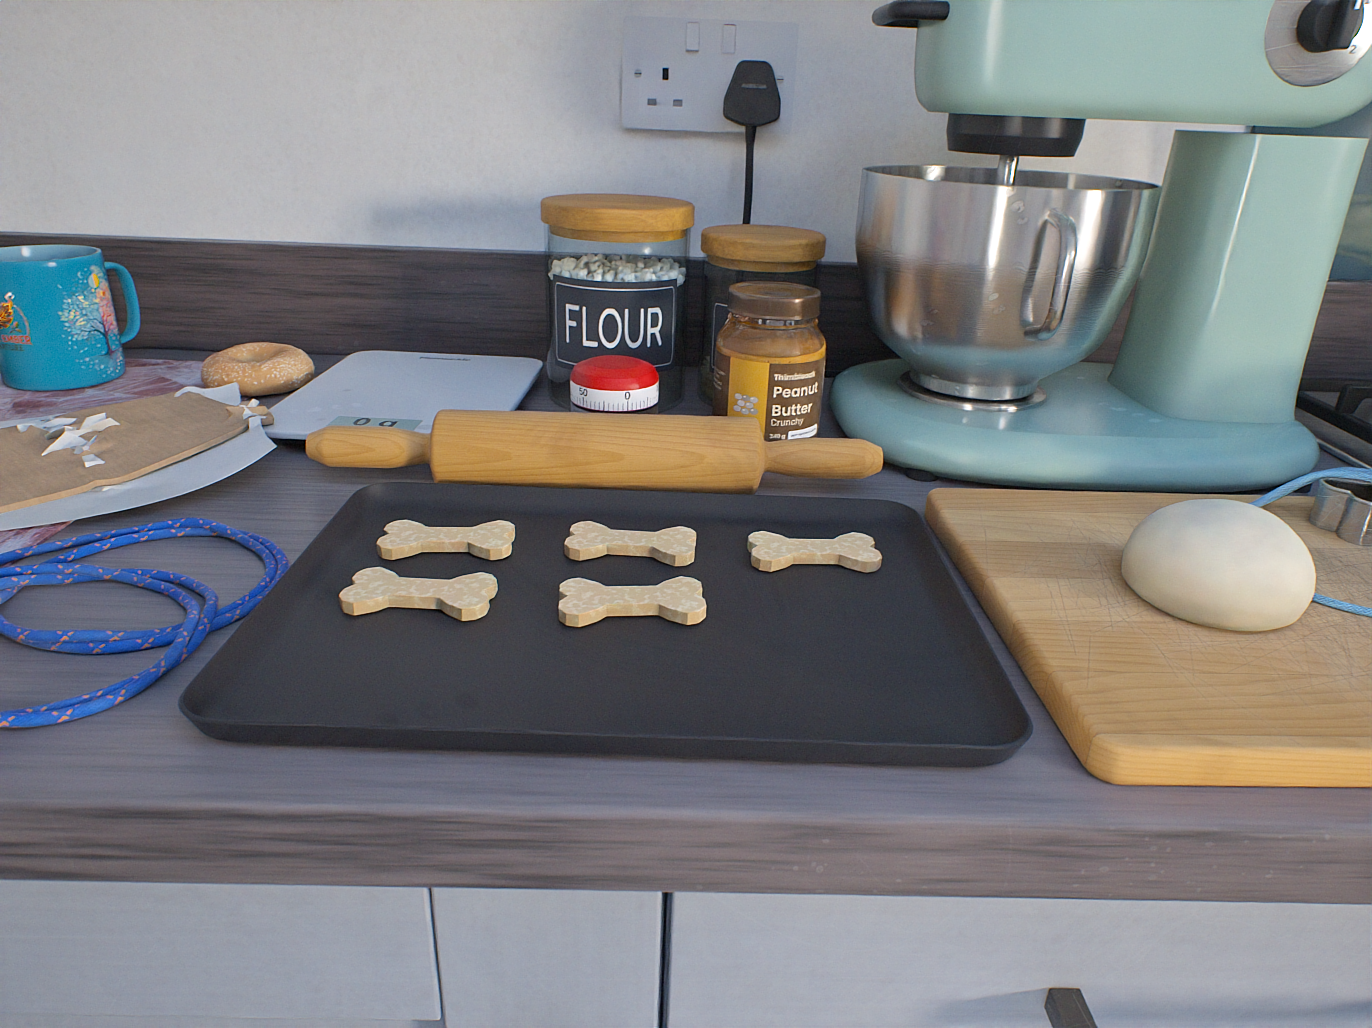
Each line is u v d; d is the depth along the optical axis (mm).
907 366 771
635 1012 397
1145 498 572
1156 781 351
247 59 785
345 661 404
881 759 351
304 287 844
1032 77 571
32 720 356
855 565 498
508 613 446
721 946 382
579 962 385
